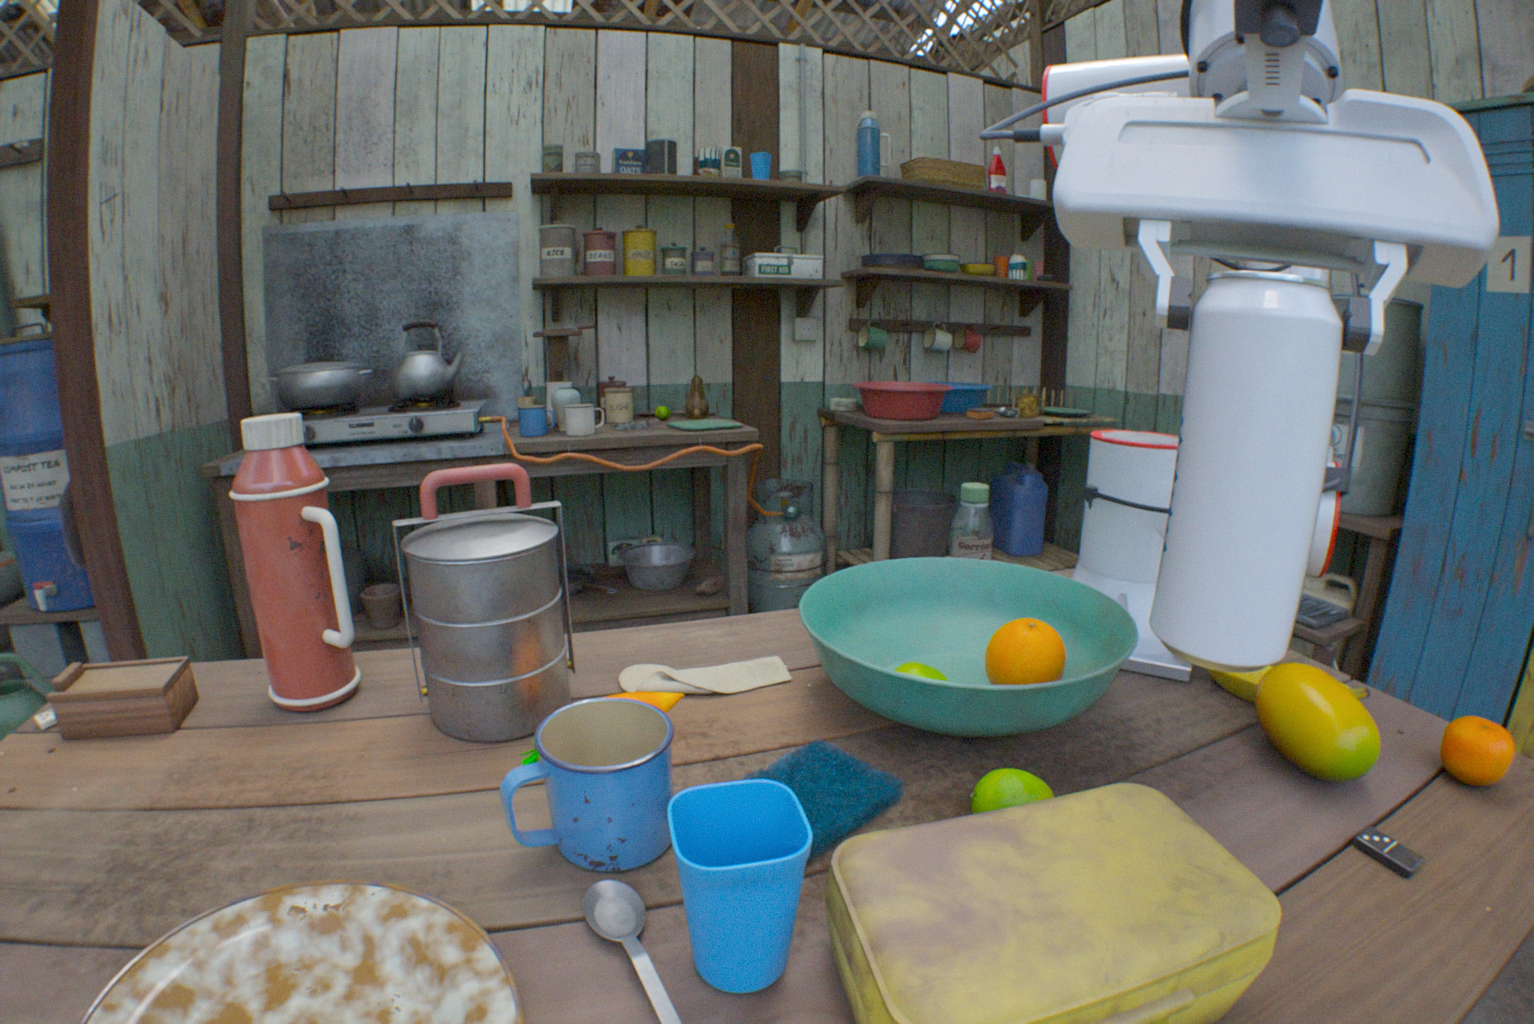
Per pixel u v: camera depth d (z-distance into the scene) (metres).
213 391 1.787
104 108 1.093
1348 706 0.422
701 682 0.636
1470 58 1.099
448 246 2.160
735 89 2.331
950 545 2.786
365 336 2.137
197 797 0.426
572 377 2.392
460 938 0.317
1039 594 0.703
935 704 0.491
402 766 0.502
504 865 0.403
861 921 0.283
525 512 2.441
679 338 2.477
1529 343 0.899
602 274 2.188
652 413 2.398
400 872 0.386
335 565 0.536
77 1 0.933
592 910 0.365
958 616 0.738
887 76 2.484
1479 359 1.004
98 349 1.180
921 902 0.287
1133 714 0.573
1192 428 0.263
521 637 0.538
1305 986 0.270
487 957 0.305
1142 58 0.388
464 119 2.081
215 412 1.801
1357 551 1.640
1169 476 0.627
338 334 2.106
